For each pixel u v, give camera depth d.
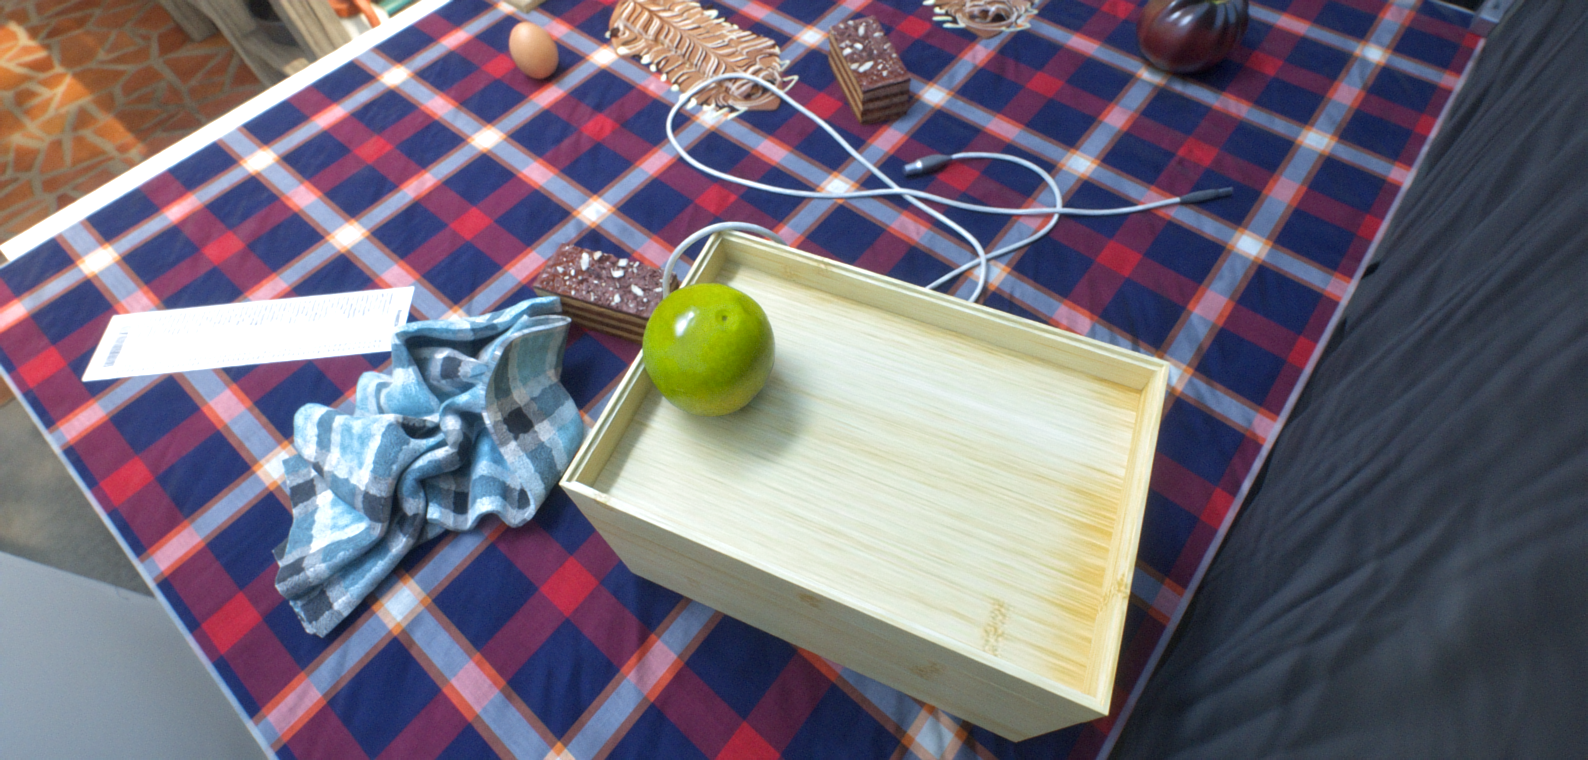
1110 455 0.352
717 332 0.326
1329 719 0.234
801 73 0.709
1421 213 0.535
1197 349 0.529
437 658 0.437
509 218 0.624
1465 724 0.179
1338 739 0.223
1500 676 0.178
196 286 0.597
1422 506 0.265
